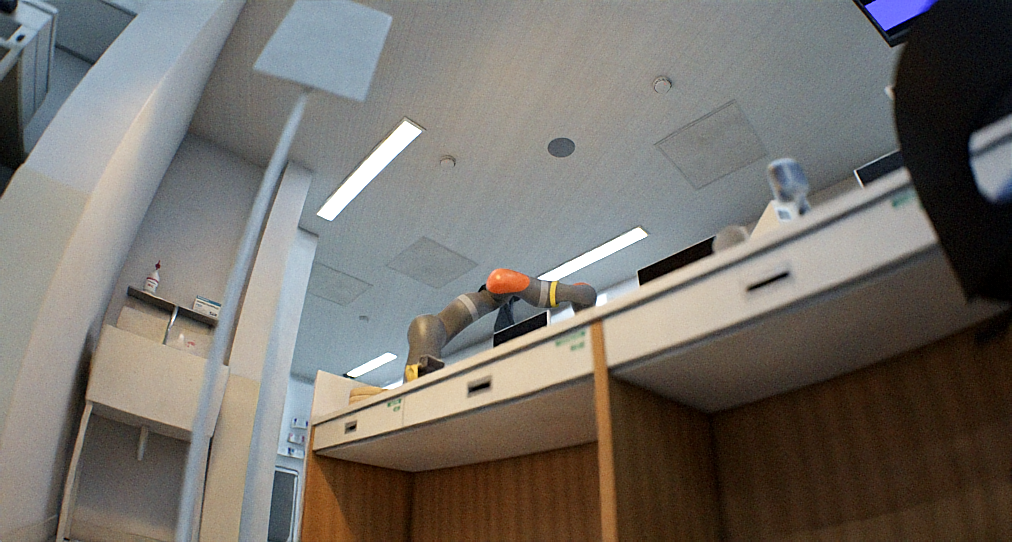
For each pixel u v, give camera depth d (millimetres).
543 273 4375
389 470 2256
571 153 3058
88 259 1164
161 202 2483
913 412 903
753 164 3045
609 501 892
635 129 2853
